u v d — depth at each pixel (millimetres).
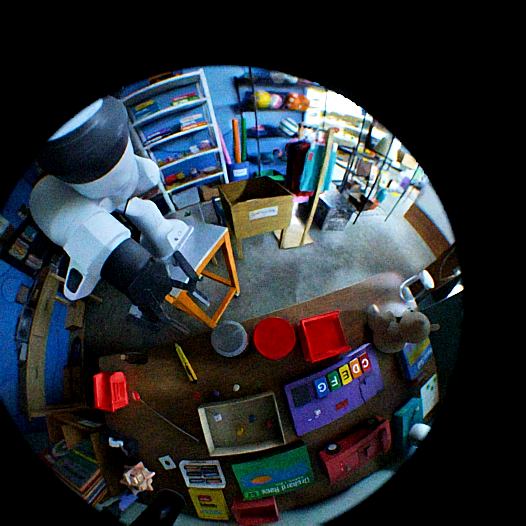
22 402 369
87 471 211
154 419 355
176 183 1564
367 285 376
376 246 1178
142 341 1304
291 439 273
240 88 551
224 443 299
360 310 356
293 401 285
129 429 348
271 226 1091
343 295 386
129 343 1325
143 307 1449
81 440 390
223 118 942
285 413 307
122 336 1374
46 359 915
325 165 564
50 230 94
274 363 364
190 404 360
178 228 567
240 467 244
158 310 207
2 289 476
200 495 207
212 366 392
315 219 1440
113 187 119
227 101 721
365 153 858
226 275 1389
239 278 1350
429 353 188
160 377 405
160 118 786
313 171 650
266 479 215
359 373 260
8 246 502
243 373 370
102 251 133
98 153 57
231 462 261
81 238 115
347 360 287
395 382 239
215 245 589
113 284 165
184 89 503
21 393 404
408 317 179
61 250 1340
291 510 151
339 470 158
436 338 223
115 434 314
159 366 419
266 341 326
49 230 94
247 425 311
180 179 1496
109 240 135
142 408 373
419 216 904
